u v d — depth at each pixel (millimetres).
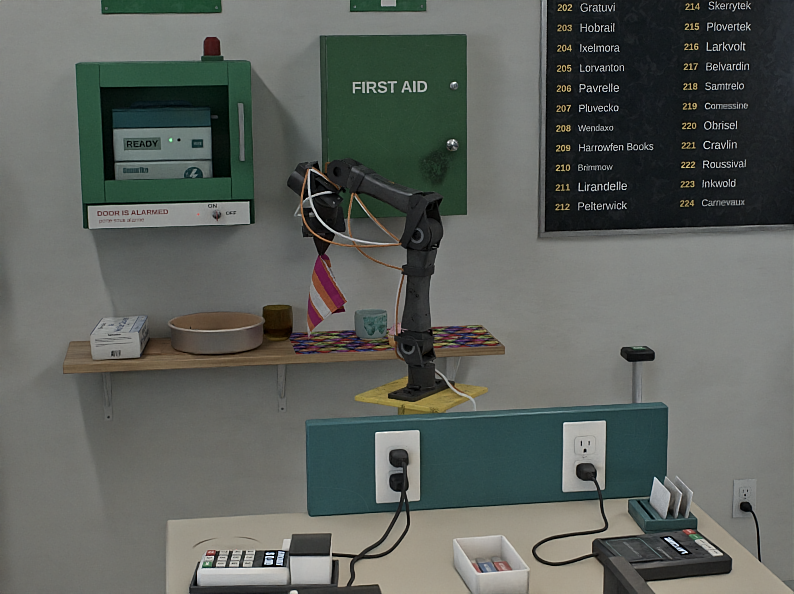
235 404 3907
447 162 3708
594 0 3854
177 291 3828
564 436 2302
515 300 3975
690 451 4136
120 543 3927
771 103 3981
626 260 4004
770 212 4037
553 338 4012
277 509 3978
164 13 3695
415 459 2270
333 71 3638
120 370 3560
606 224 3970
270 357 3612
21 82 3671
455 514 2274
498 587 1927
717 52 3931
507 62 3854
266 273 3856
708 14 3908
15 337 3784
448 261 3926
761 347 4112
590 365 4043
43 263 3761
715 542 2140
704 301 4061
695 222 4009
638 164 3954
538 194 3932
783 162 4017
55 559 3907
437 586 1982
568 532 2188
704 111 3955
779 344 4119
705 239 4028
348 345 3721
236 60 3688
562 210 3944
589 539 2158
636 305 4032
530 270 3967
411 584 1990
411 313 3386
